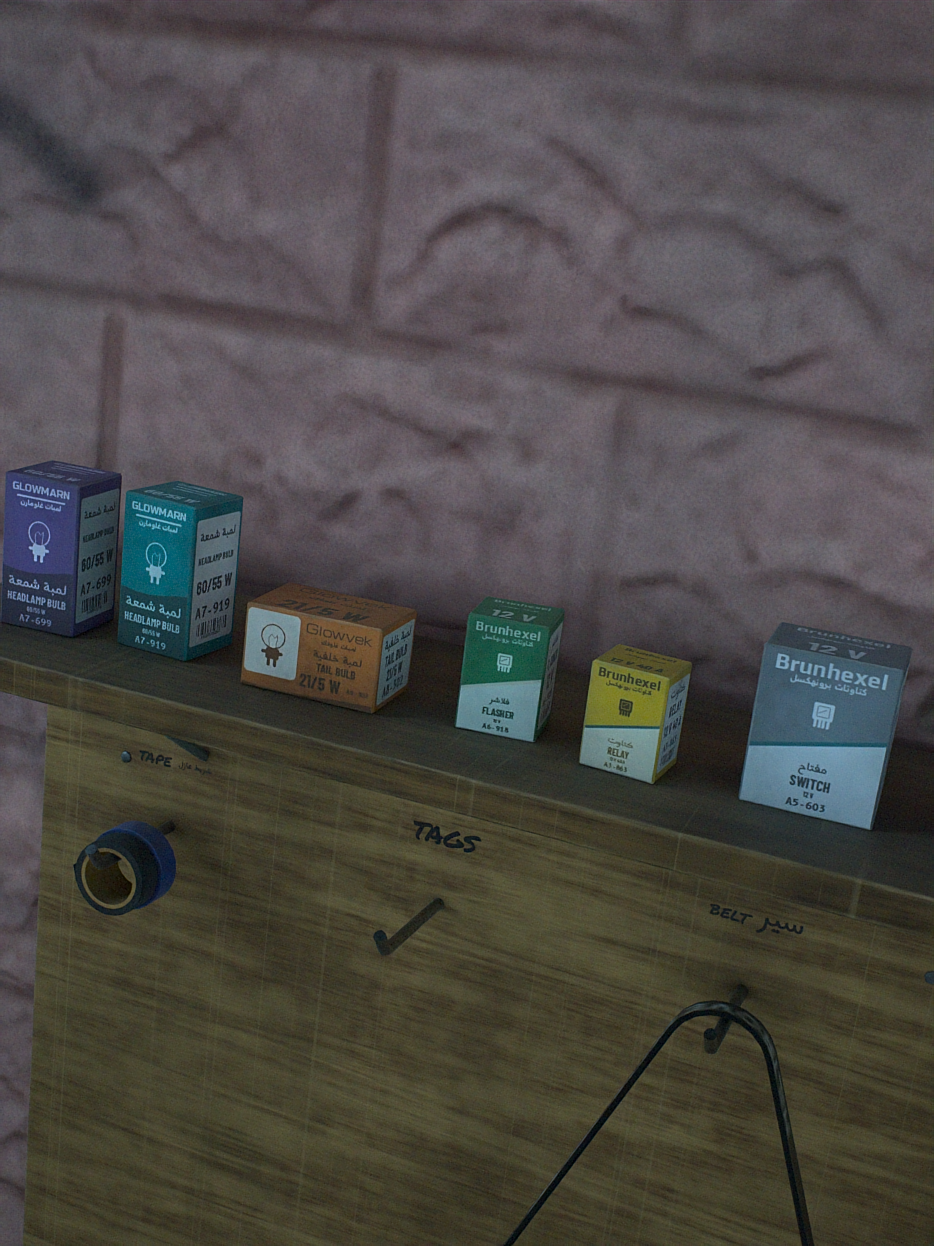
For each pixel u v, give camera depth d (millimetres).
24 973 1295
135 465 1149
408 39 1015
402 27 1012
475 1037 1099
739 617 1015
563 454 1039
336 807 1099
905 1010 982
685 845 809
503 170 1006
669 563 1025
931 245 924
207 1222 1224
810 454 979
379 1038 1129
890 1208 1015
